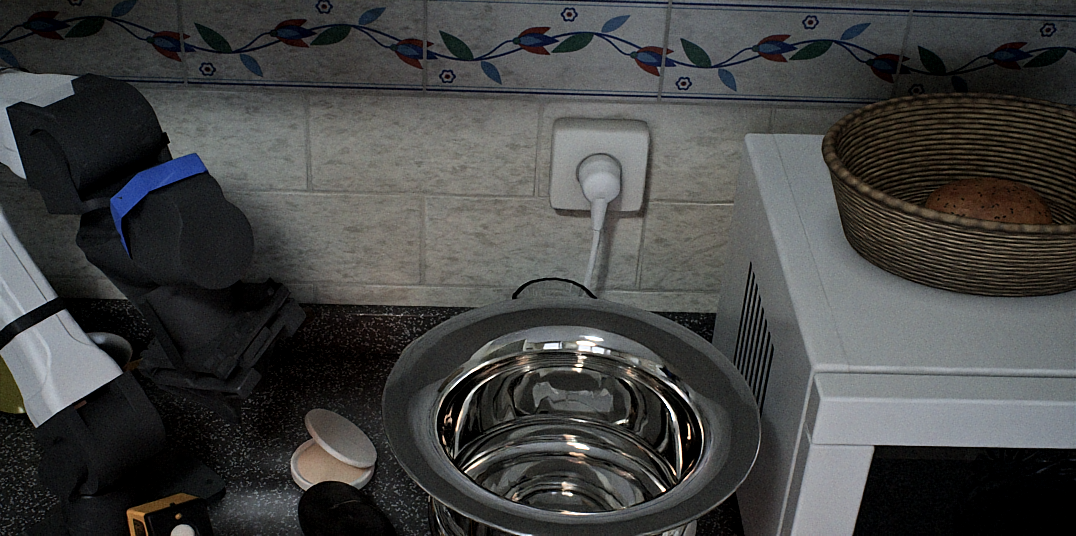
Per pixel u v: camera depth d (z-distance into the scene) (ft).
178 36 4.071
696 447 3.260
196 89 4.172
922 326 3.456
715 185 4.401
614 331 3.528
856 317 3.473
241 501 4.120
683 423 3.393
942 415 3.272
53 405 3.623
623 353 3.511
